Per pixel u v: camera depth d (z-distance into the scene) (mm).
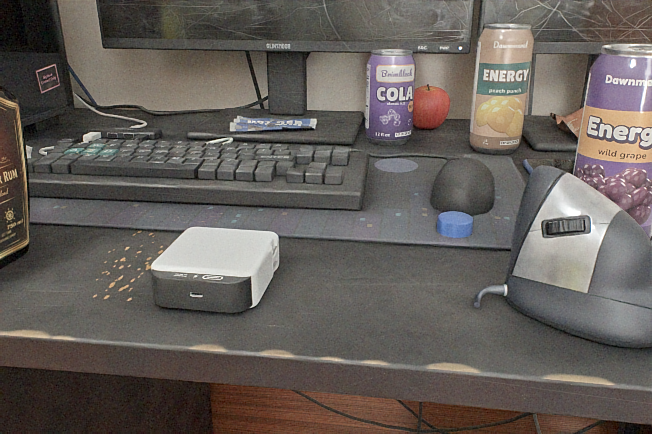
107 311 392
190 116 989
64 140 677
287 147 652
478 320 381
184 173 582
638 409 323
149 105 1069
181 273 388
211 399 1271
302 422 1258
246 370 351
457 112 997
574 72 949
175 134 867
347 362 340
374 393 344
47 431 627
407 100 781
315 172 569
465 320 381
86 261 464
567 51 803
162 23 866
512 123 737
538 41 803
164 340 360
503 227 520
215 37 862
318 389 349
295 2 829
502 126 737
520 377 328
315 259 466
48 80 871
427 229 516
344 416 1194
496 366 335
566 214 362
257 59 1012
